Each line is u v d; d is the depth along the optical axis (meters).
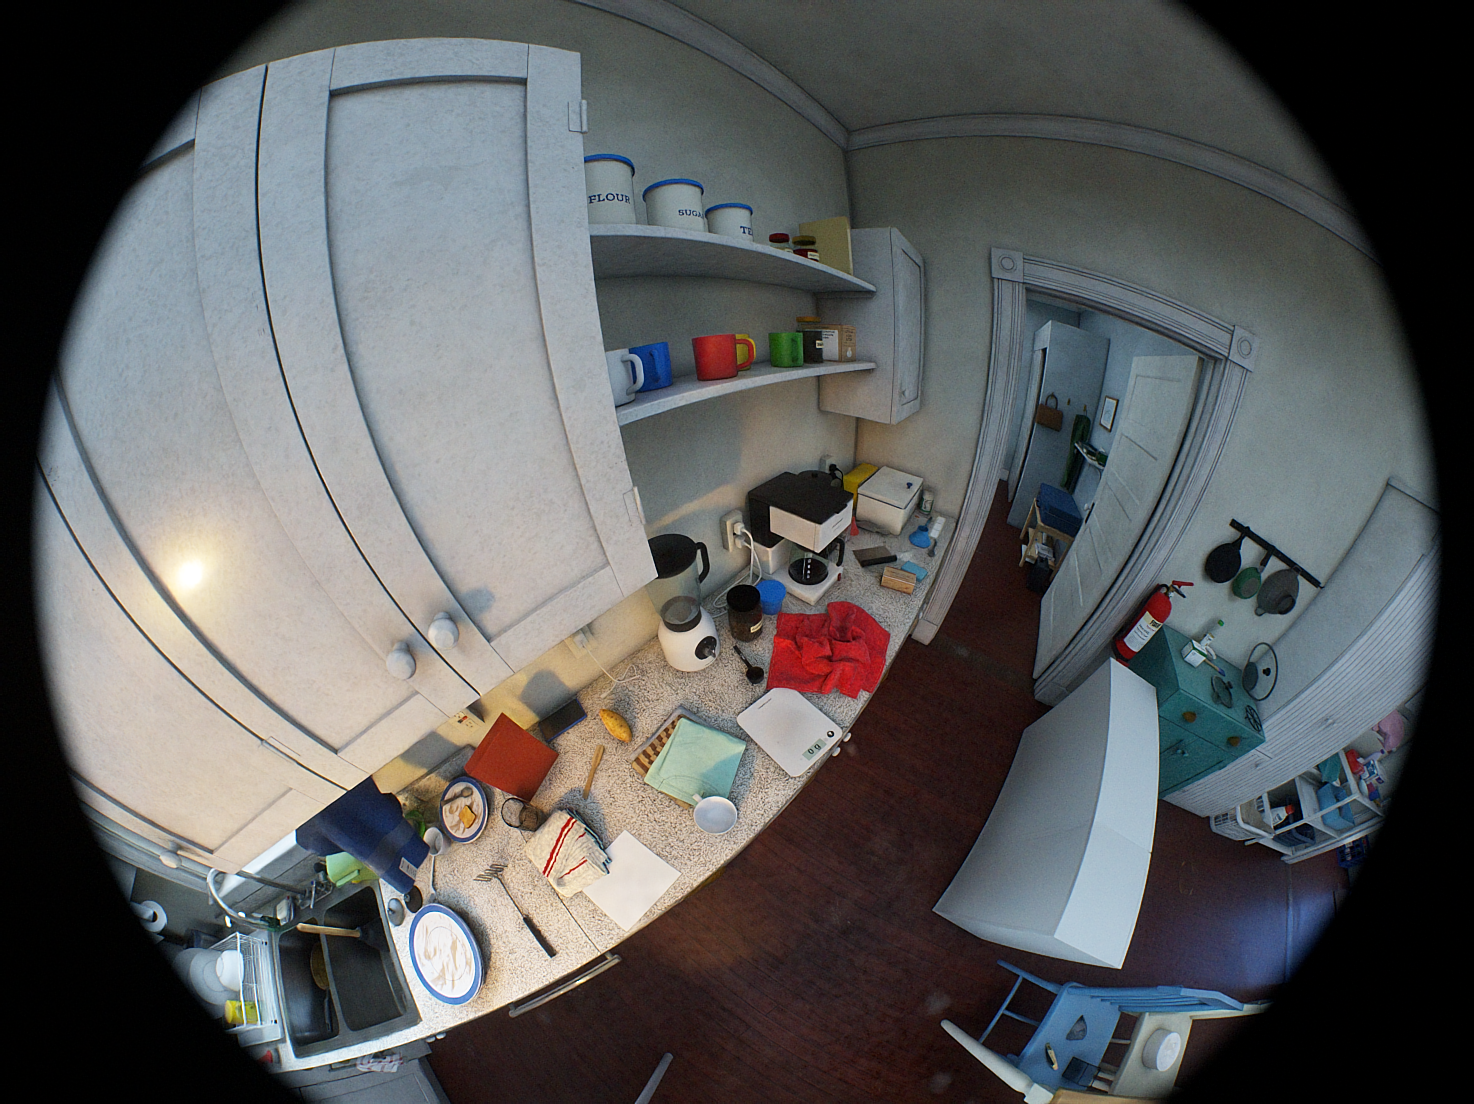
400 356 0.128
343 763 0.114
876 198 0.722
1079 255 0.336
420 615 0.206
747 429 0.936
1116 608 0.741
